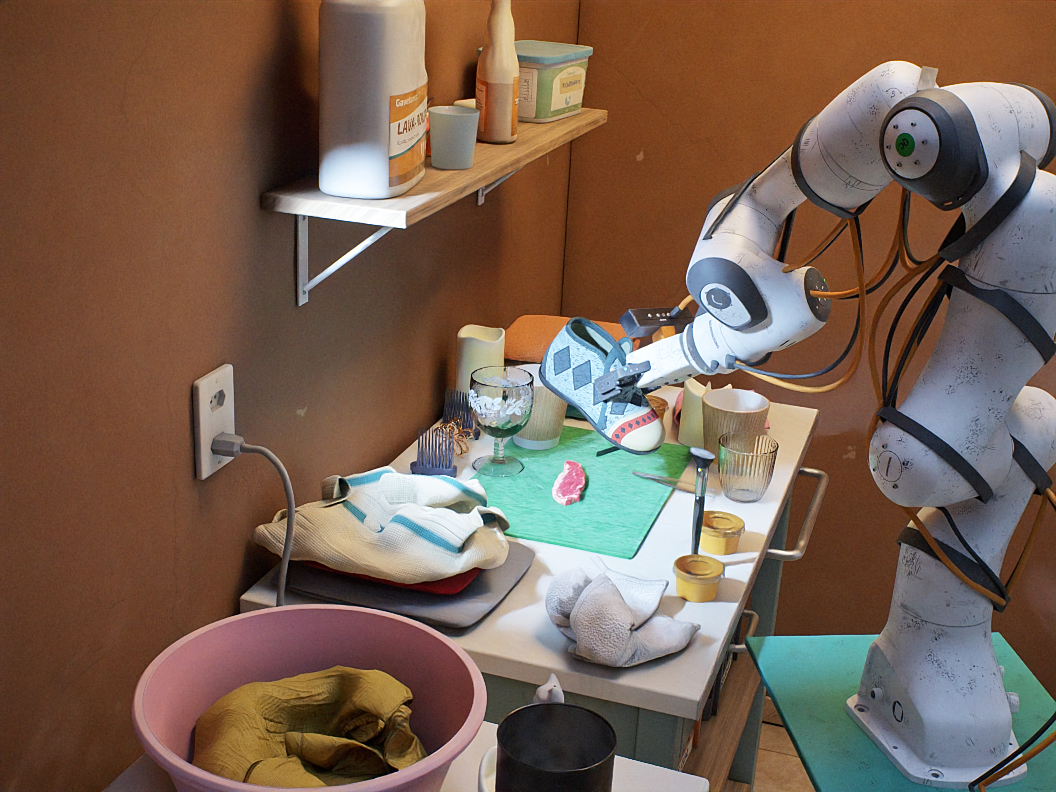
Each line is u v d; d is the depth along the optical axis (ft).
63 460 4.353
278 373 5.671
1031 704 5.352
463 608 5.423
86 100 4.168
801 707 5.262
